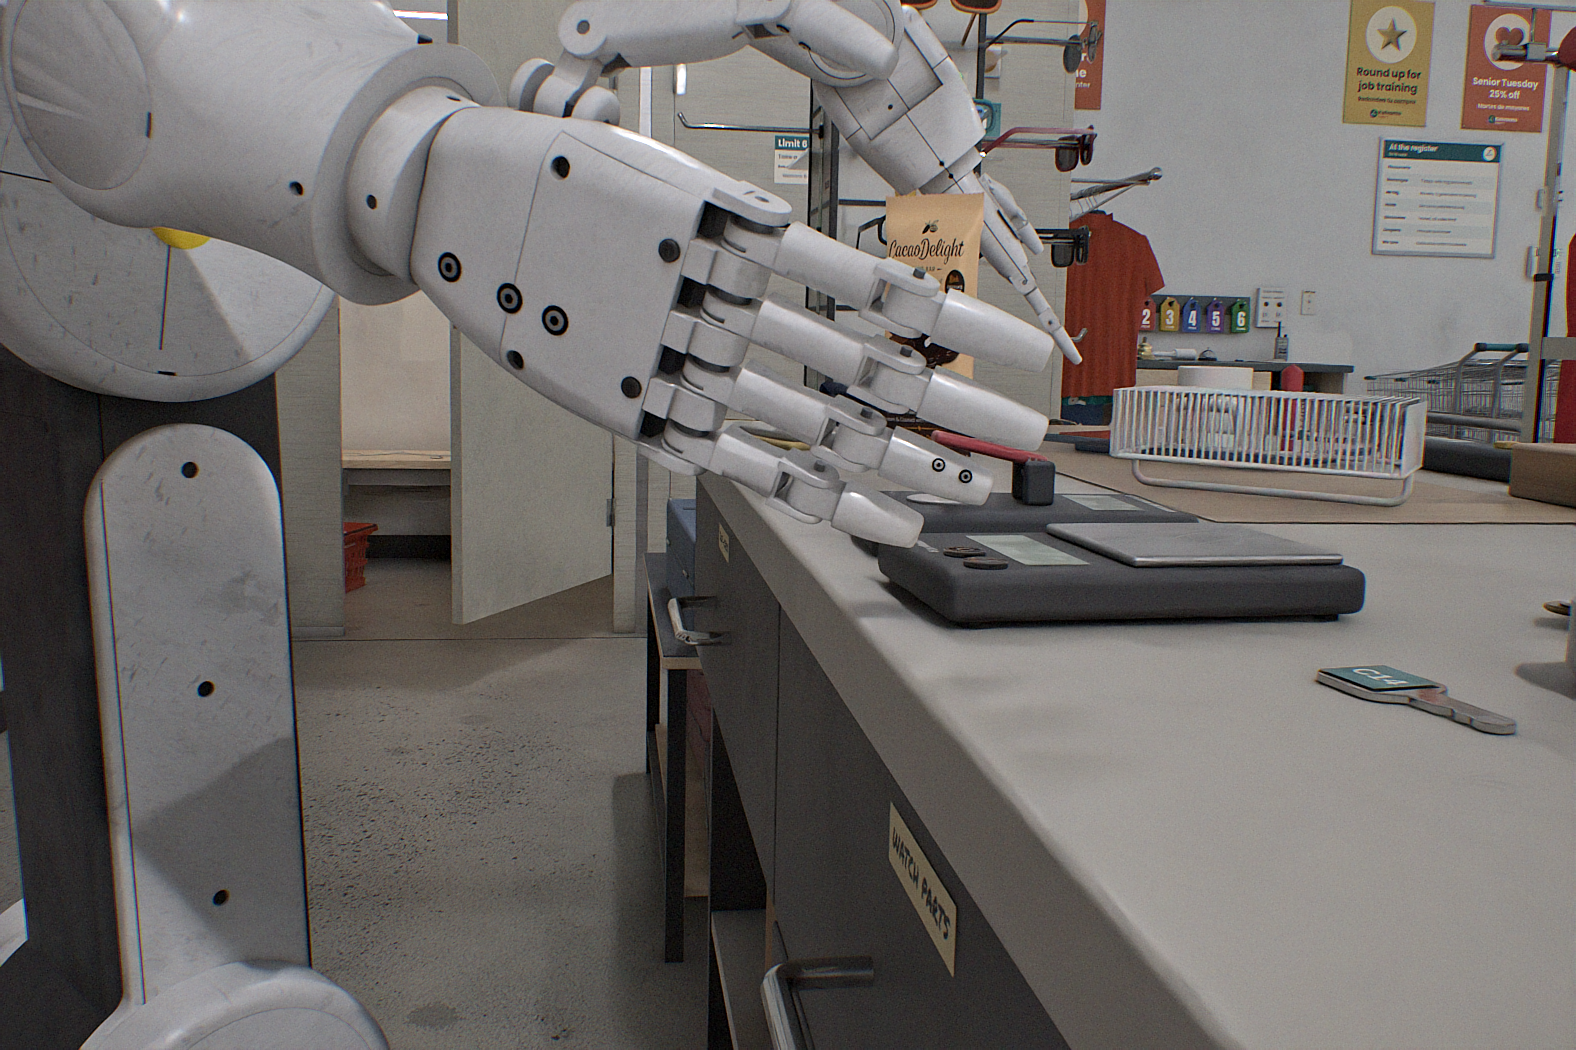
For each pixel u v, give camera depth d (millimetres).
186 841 611
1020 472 531
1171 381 5630
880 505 360
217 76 351
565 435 4076
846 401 357
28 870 657
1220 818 228
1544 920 190
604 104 358
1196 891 197
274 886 645
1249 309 6186
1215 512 635
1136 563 383
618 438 4371
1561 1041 157
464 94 390
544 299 362
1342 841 219
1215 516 621
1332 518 624
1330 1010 163
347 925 2239
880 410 948
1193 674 327
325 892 2367
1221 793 241
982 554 395
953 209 911
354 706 3525
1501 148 6321
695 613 1226
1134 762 257
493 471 3710
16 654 632
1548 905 195
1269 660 344
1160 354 6042
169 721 599
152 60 351
